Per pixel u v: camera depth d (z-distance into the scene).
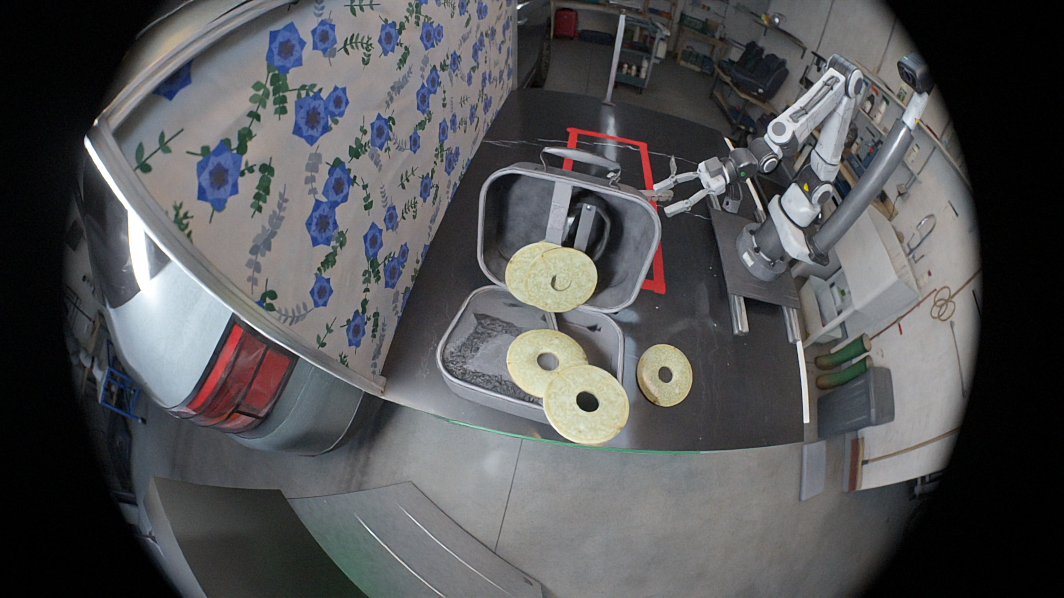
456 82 0.623
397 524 0.603
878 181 0.232
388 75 0.370
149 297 0.173
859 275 0.816
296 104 0.224
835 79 0.193
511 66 1.075
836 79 0.192
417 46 0.412
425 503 0.892
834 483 0.788
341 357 0.412
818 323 1.212
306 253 0.310
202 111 0.111
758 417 0.487
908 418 0.425
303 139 0.255
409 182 0.544
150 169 0.077
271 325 0.248
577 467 1.059
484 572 0.645
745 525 0.822
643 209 0.491
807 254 0.460
